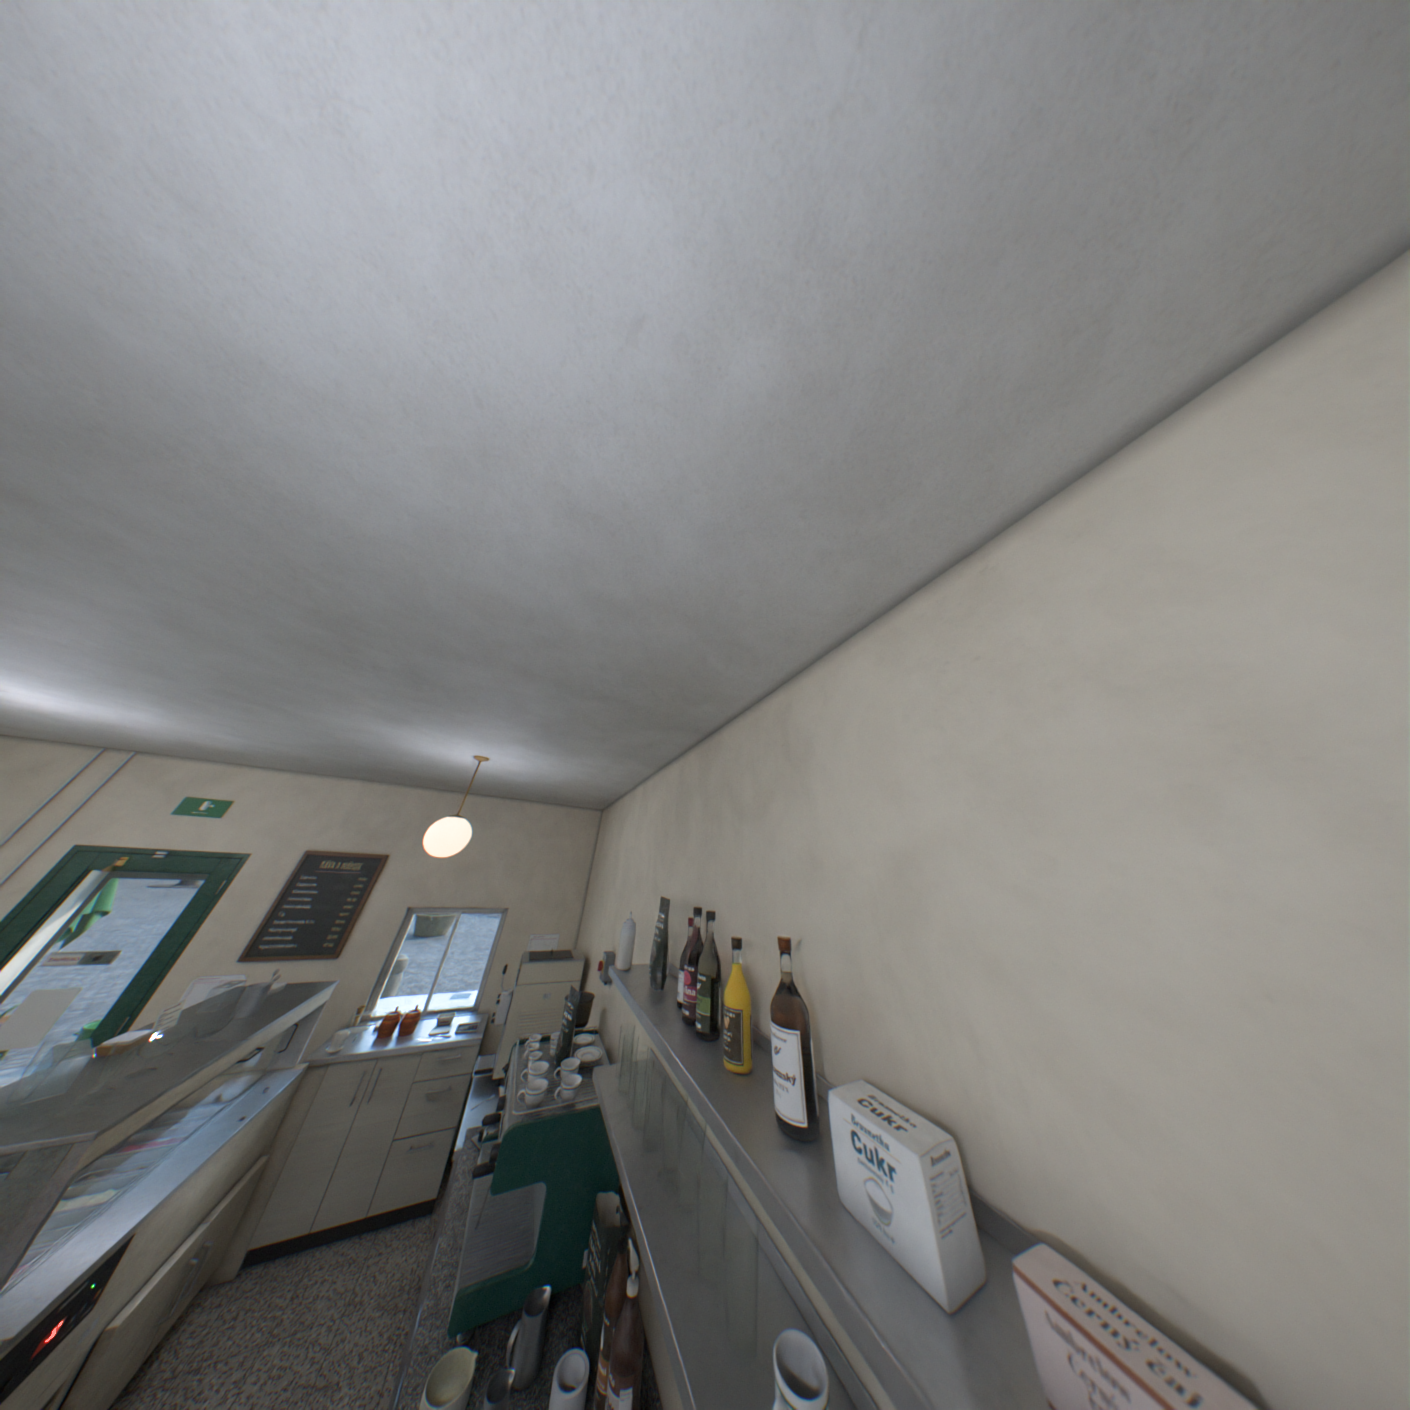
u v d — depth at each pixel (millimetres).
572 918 3508
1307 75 269
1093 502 516
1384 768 287
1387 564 307
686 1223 728
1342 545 329
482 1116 1920
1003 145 301
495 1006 2963
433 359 453
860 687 849
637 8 261
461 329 426
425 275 388
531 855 3590
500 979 3054
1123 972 380
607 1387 789
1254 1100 299
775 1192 456
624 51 275
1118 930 391
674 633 954
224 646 1154
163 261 389
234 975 2427
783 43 269
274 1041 2383
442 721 1691
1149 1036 355
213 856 2624
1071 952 419
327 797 3067
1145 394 446
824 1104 637
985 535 637
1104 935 399
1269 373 396
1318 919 295
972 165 311
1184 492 433
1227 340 399
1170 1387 241
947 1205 380
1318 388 364
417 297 403
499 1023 2358
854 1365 507
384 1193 2069
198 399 509
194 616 1007
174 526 720
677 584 789
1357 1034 271
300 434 545
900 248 353
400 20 269
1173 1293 310
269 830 2816
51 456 599
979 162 309
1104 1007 386
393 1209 2059
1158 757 397
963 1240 372
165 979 2297
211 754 2626
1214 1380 246
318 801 3029
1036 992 437
